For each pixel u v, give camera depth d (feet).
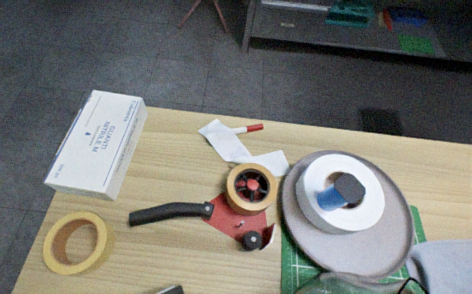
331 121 5.599
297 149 2.025
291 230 1.625
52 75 5.797
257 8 5.320
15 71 5.796
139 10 7.100
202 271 1.569
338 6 6.149
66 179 1.586
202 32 6.794
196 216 1.633
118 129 1.781
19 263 3.948
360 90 6.093
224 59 6.346
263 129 2.099
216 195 1.806
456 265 1.662
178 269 1.567
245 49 6.373
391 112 5.826
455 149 2.110
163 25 6.846
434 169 2.007
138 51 6.318
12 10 6.813
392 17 6.570
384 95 6.058
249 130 2.042
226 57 6.384
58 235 1.508
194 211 1.614
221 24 6.998
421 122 5.726
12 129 5.070
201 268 1.577
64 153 1.670
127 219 1.693
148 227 1.676
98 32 6.574
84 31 6.564
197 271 1.568
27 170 4.677
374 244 1.659
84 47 6.284
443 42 6.110
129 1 7.273
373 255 1.625
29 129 5.091
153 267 1.565
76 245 1.600
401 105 5.937
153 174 1.856
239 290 1.531
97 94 1.918
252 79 6.071
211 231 1.686
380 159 2.024
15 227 4.195
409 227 1.706
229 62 6.305
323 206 1.541
